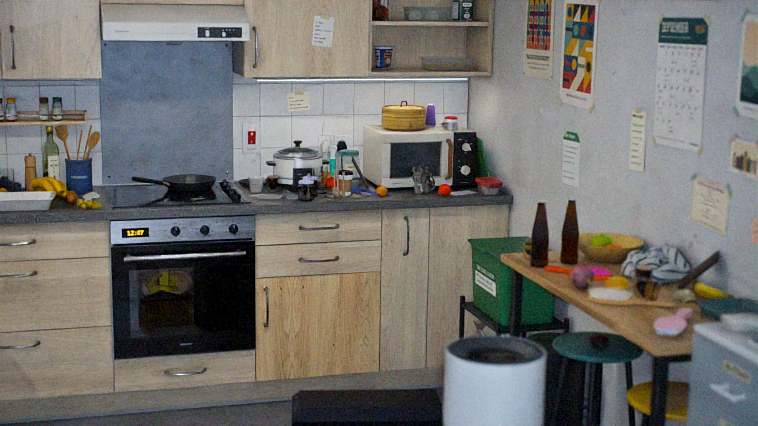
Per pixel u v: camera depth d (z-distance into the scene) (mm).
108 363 4704
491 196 4999
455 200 4953
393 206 4879
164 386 4789
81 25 4660
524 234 4924
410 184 5114
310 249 4852
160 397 4861
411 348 5071
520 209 4957
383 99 5413
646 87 3862
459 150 5148
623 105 4023
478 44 5315
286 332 4894
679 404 3242
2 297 4535
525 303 4457
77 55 4678
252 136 5257
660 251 3682
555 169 4593
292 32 4906
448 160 5102
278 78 4965
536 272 3694
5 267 4516
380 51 5246
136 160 5145
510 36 4991
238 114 5234
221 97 5197
